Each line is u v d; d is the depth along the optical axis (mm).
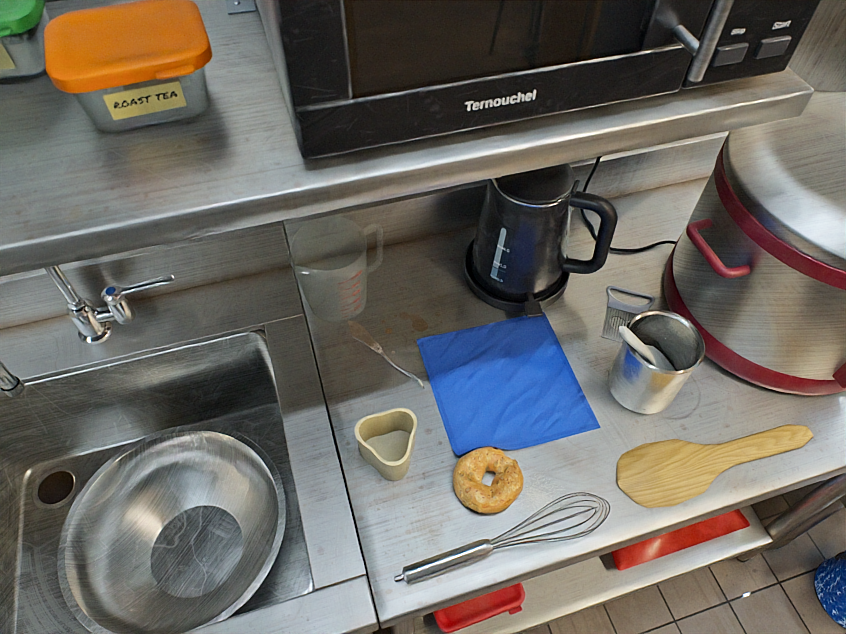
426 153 536
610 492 853
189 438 1046
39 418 1028
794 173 779
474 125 530
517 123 563
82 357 969
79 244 482
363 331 1006
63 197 496
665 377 839
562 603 1371
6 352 972
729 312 899
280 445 1155
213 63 613
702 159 1203
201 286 1058
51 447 1099
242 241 1010
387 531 816
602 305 1049
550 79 517
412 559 796
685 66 551
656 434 907
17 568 1016
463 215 1121
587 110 577
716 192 874
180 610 963
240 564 1019
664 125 577
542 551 805
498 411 923
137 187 504
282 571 1022
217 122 557
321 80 456
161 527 1057
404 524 822
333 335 1002
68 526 935
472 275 1061
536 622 1347
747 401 943
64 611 980
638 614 1545
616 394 927
